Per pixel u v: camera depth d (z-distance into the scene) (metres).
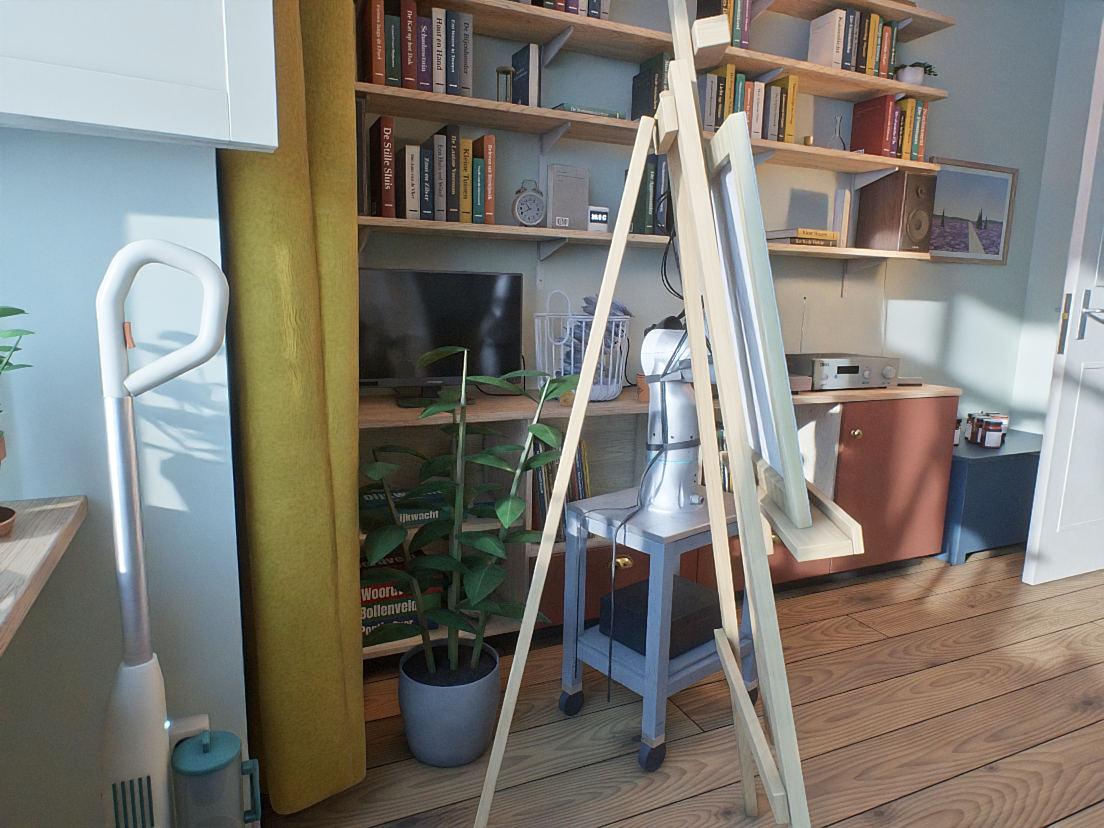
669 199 2.356
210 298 0.832
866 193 2.863
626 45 2.241
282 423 1.206
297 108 1.151
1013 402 3.565
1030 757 1.684
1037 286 3.432
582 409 1.053
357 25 1.987
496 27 2.115
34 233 0.987
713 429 1.190
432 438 2.308
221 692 1.196
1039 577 2.728
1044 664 2.125
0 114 0.810
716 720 1.804
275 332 1.175
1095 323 2.609
